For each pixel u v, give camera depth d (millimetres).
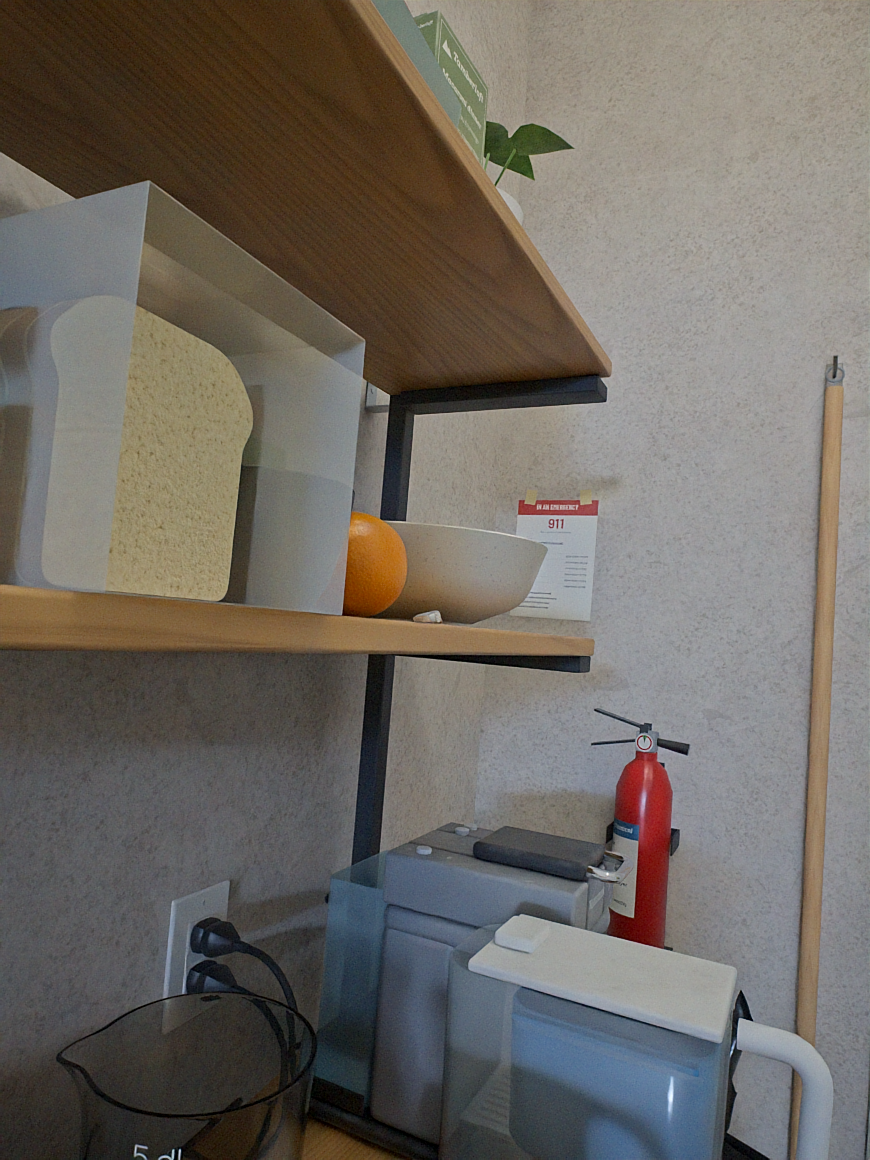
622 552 1203
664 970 514
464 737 1223
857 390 1075
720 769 1109
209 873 705
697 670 1136
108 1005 606
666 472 1184
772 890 1063
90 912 587
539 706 1240
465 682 1218
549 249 1309
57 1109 566
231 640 280
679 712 1142
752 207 1164
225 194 490
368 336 716
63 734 560
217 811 712
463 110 595
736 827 1092
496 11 1224
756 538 1117
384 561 462
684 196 1213
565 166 1310
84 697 575
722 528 1139
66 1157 575
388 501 884
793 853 1056
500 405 841
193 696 678
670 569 1168
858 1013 1004
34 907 544
